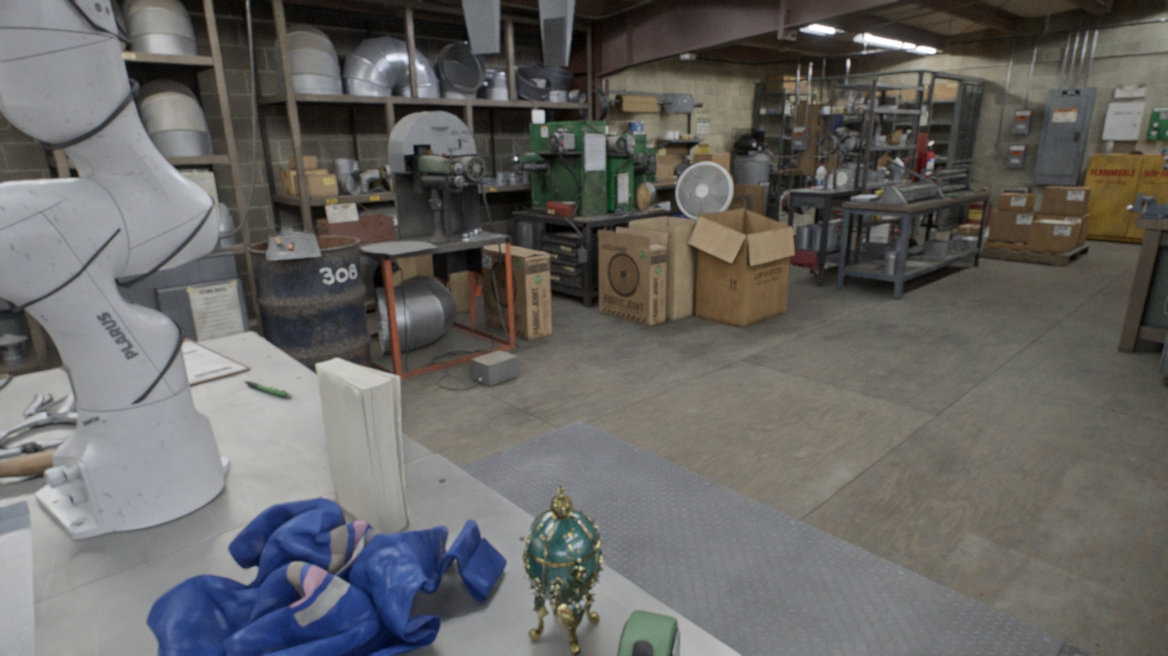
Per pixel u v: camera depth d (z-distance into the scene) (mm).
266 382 1172
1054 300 5594
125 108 665
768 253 4907
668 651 464
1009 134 9397
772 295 5121
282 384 1161
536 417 3393
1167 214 4080
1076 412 3363
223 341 1418
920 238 8992
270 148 5373
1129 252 7737
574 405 3537
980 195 6540
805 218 9157
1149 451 2945
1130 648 1829
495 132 6826
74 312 657
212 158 4416
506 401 3604
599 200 5735
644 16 6203
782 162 10721
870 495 2616
